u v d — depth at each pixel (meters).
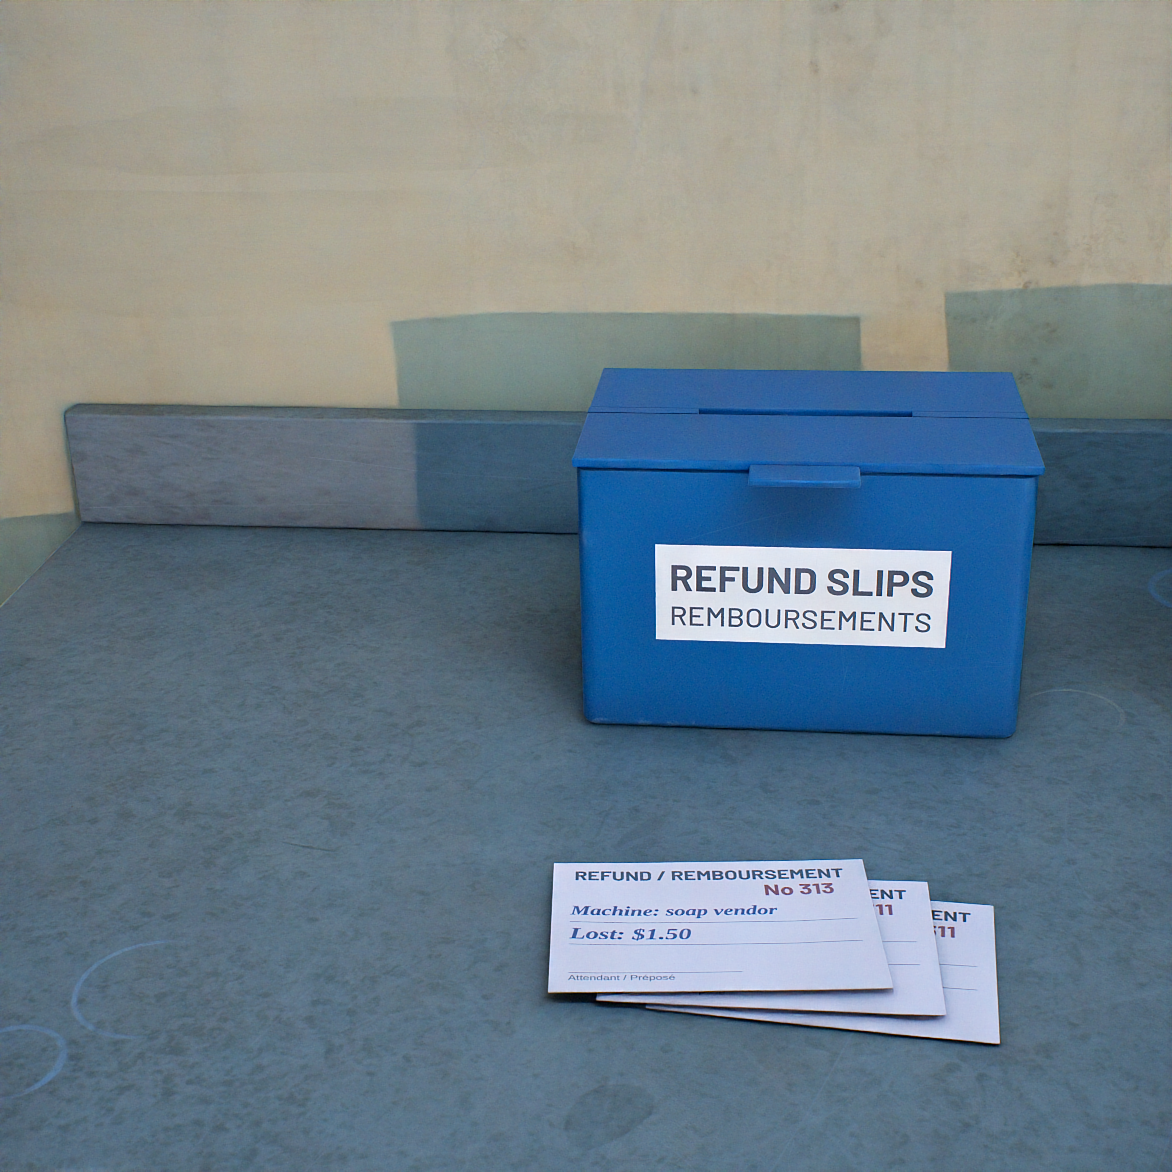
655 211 0.824
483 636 0.773
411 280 0.852
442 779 0.662
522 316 0.853
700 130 0.806
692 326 0.845
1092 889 0.587
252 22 0.809
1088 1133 0.482
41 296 0.878
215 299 0.868
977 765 0.662
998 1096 0.496
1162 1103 0.492
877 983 0.533
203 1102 0.502
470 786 0.657
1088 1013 0.528
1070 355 0.829
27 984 0.554
